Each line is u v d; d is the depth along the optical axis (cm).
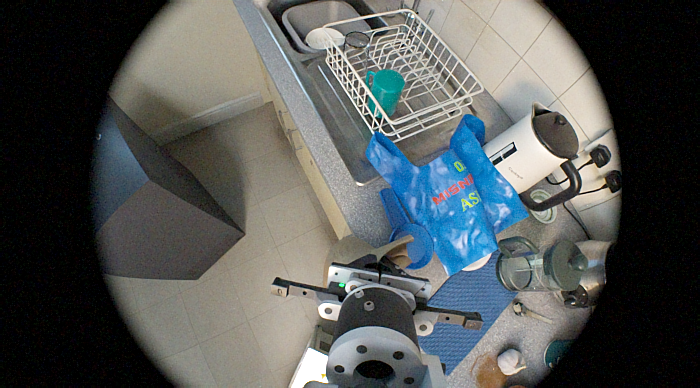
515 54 59.4
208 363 109.4
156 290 118.6
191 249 98.0
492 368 44.5
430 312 18.1
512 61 61.3
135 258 70.7
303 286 19.3
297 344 118.7
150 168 65.8
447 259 49.6
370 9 82.9
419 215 53.9
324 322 124.2
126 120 79.5
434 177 53.7
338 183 55.9
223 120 161.7
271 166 153.1
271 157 155.4
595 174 52.3
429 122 65.9
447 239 51.4
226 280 125.9
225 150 153.6
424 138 63.8
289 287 19.0
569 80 49.3
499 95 70.3
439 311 18.3
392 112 60.5
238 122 162.3
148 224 67.0
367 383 11.7
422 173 53.6
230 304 121.8
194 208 81.5
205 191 133.3
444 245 50.8
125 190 55.3
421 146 61.9
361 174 57.2
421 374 11.8
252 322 120.0
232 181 146.6
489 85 71.9
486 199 53.4
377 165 57.3
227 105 152.4
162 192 64.0
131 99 110.5
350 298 16.3
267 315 122.2
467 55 74.0
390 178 57.0
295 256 134.9
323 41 92.2
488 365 44.7
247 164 151.8
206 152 151.7
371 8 82.5
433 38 79.8
